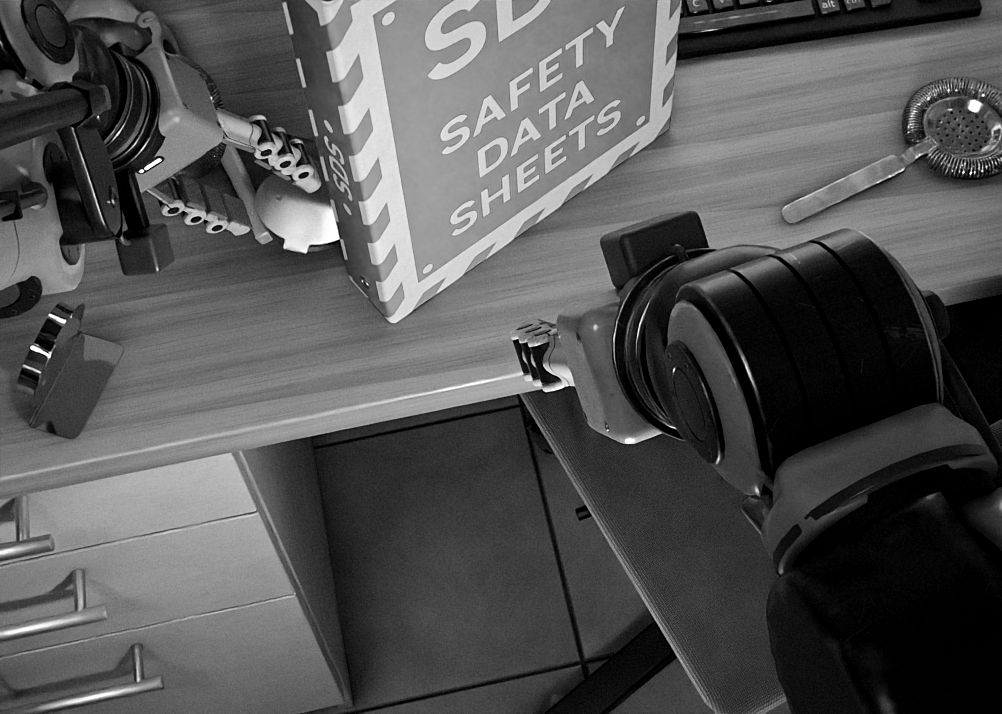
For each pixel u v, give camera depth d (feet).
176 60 2.778
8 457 3.171
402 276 3.178
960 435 1.312
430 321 3.305
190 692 4.672
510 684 5.368
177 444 3.176
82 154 2.161
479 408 5.939
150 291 3.371
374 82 2.646
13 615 3.896
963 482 1.273
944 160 3.461
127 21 3.566
